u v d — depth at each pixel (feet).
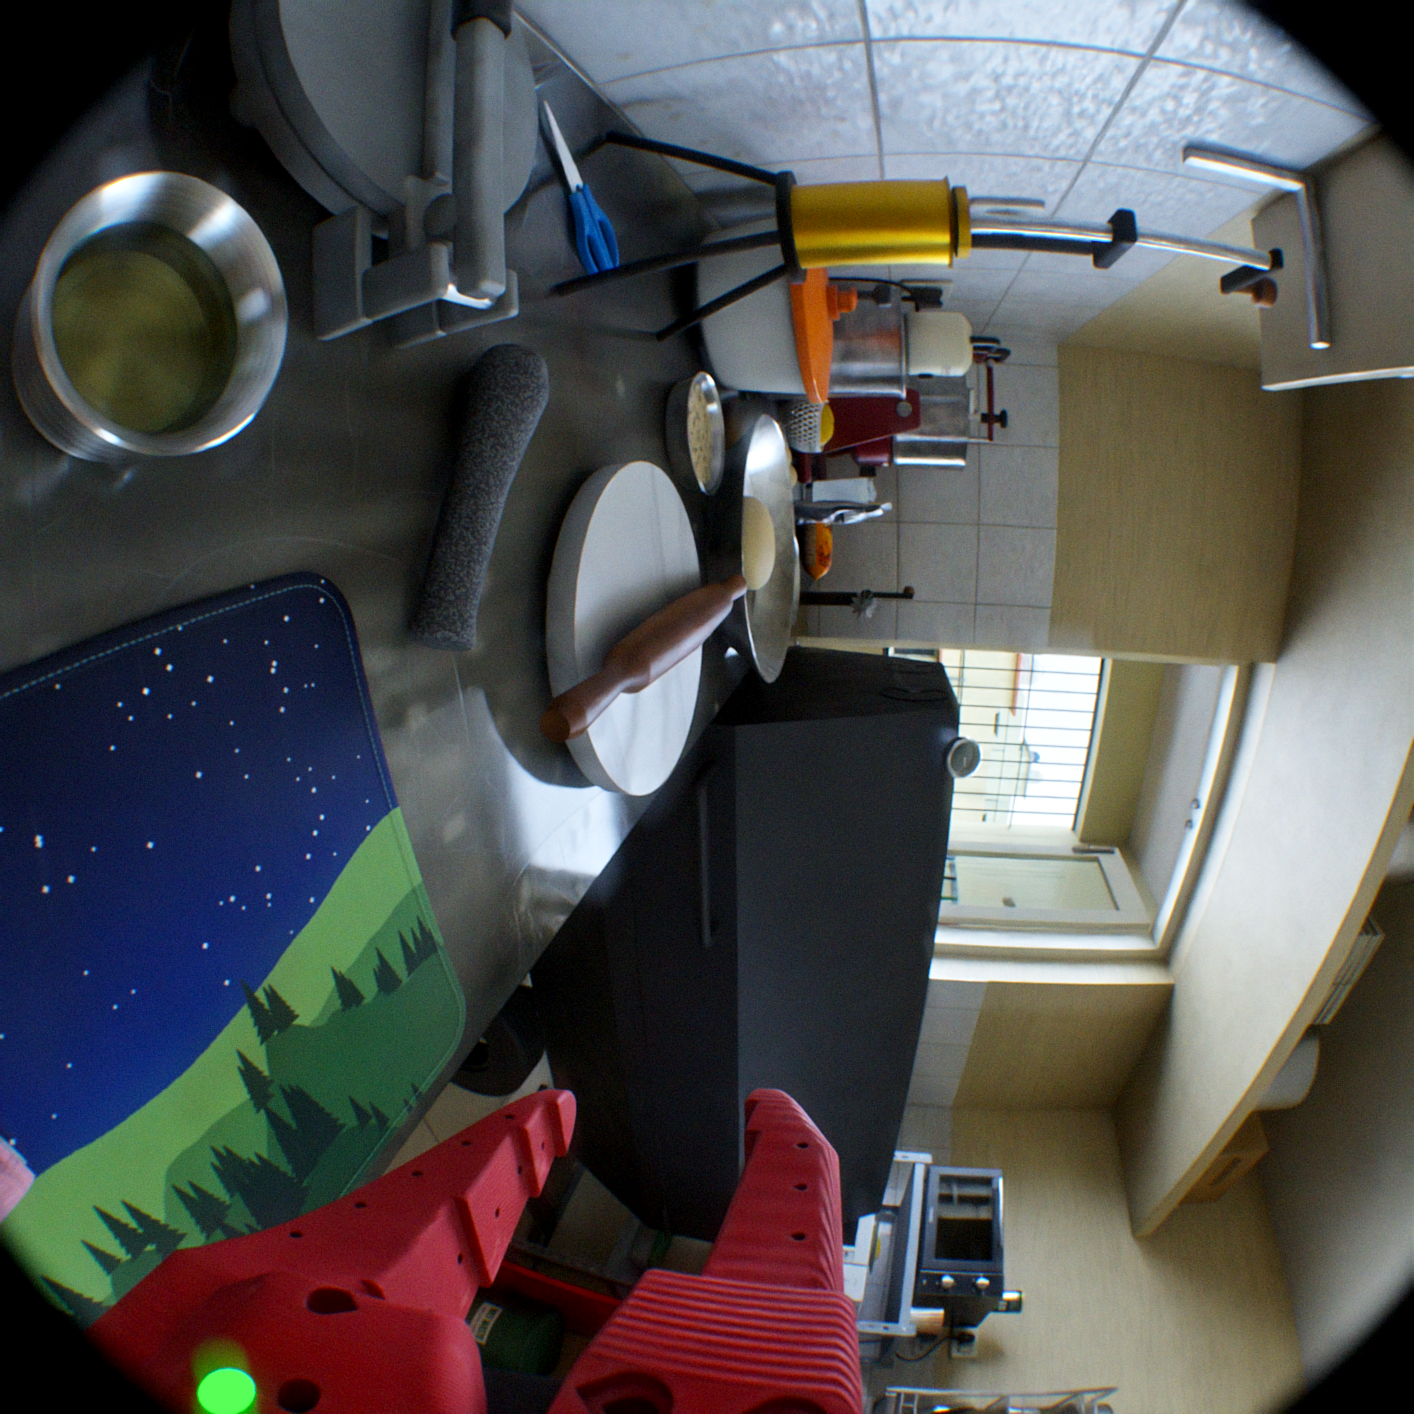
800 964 3.413
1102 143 1.175
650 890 3.336
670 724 1.640
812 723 3.070
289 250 0.520
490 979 1.063
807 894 3.304
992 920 6.979
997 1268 4.184
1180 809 9.945
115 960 0.410
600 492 1.188
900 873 3.416
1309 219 0.999
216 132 0.362
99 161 0.260
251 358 0.432
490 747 1.064
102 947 0.398
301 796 0.662
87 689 0.396
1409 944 3.757
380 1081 0.761
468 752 1.003
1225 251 0.914
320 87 0.367
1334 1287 2.944
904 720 3.186
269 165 0.446
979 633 5.107
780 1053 3.559
